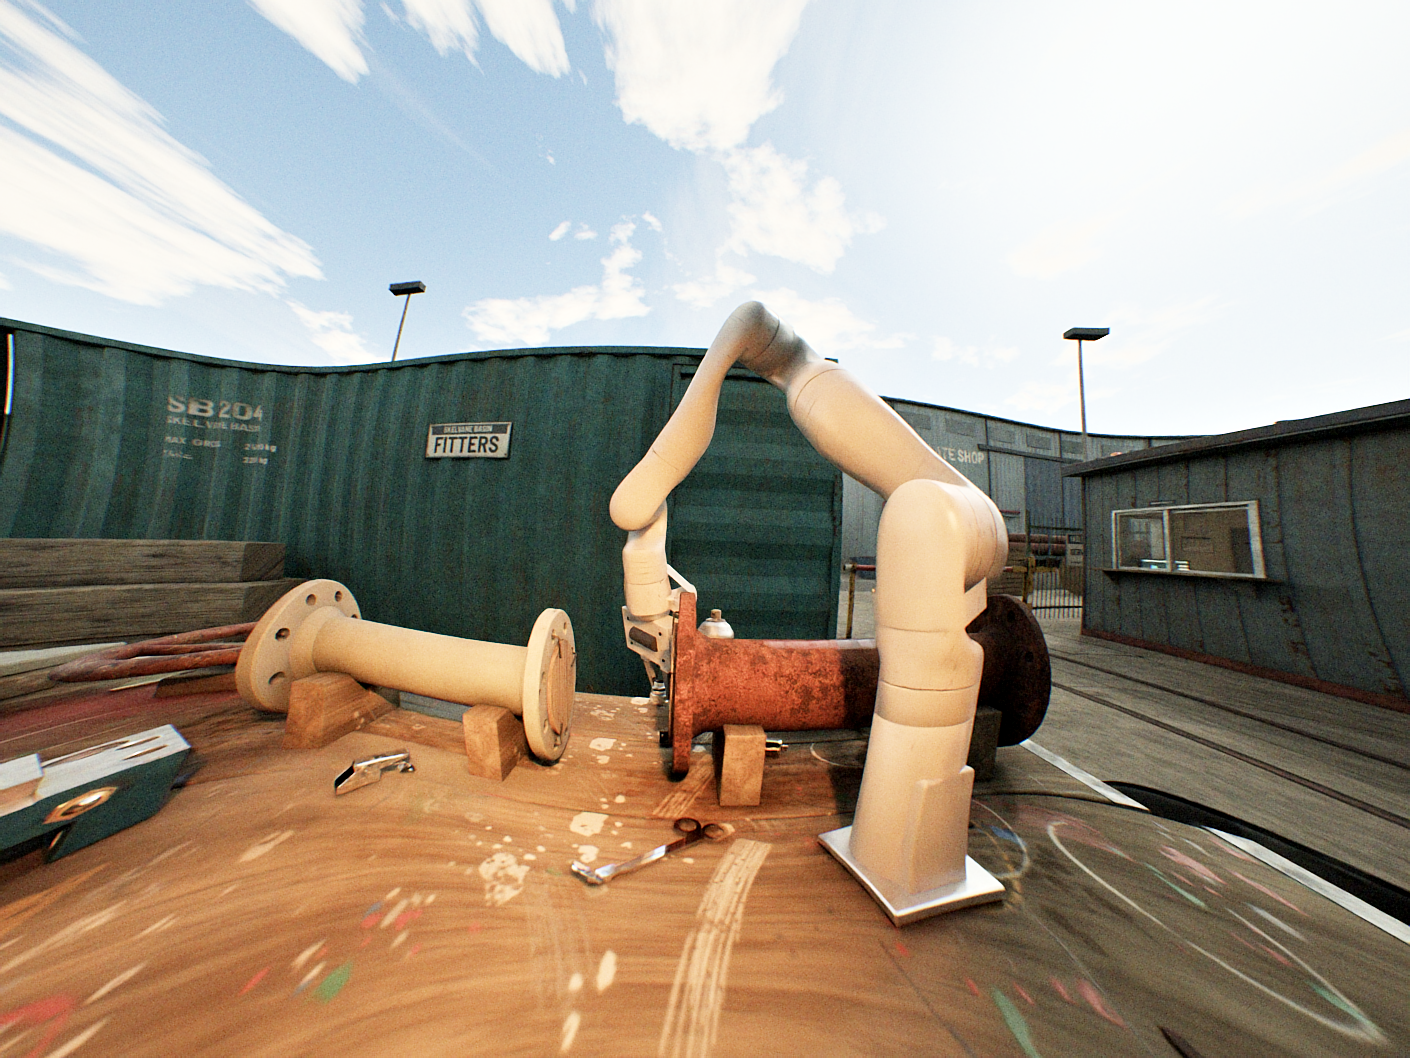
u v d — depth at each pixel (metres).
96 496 3.077
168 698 0.608
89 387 3.161
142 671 0.552
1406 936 0.389
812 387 0.487
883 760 0.326
